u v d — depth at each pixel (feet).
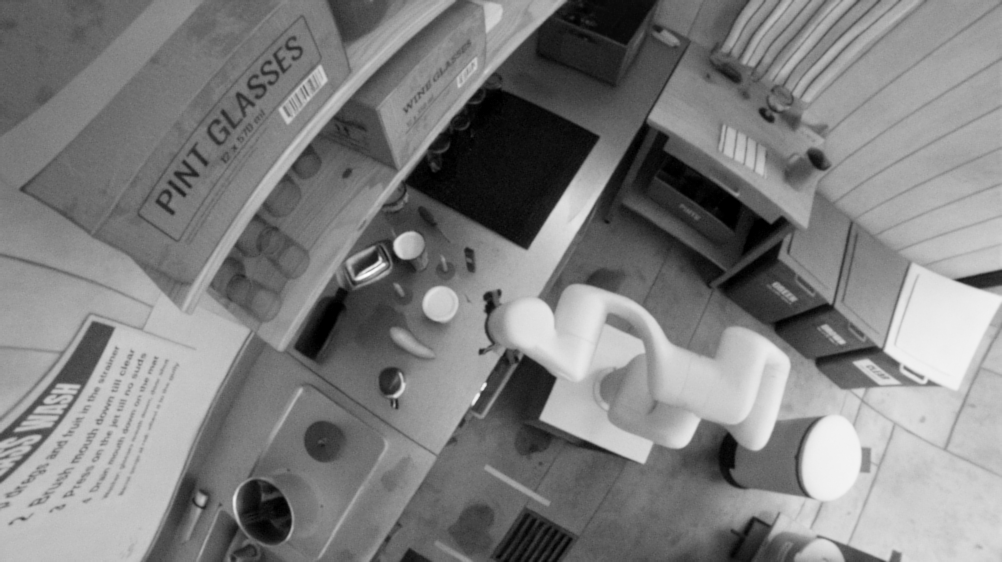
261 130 1.560
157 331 2.565
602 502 6.571
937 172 4.300
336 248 2.806
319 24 1.427
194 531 3.744
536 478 6.671
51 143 1.100
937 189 4.441
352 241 2.853
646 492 6.576
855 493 6.350
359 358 4.068
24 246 1.516
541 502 6.592
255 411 3.990
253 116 1.462
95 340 1.984
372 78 2.275
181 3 1.209
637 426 2.844
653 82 4.620
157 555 3.533
